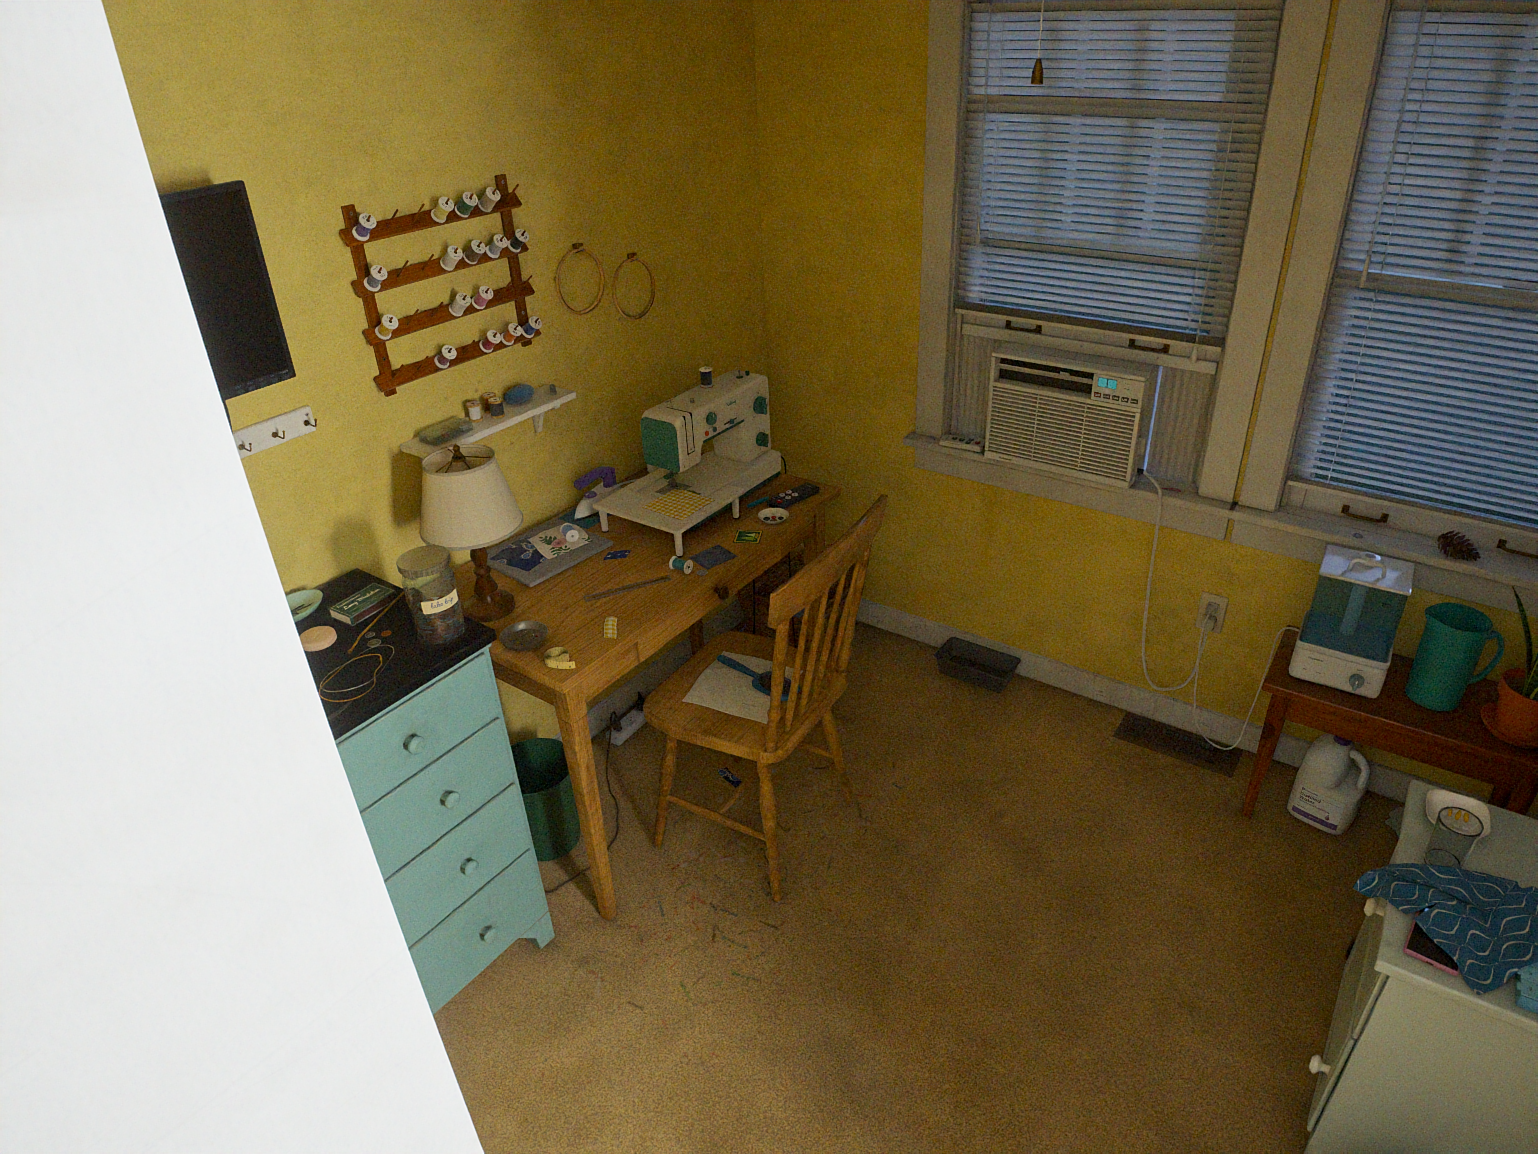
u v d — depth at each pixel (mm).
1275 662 2334
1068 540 2769
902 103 2491
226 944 100
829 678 2288
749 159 2775
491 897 2010
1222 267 2236
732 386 2440
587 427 2527
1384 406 2159
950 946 2184
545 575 2205
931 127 2457
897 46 2432
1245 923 2198
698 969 2156
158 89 1502
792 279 2926
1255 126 2067
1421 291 2021
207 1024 100
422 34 1852
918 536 3073
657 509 2323
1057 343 2569
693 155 2579
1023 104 2366
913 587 3174
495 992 2117
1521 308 1933
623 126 2348
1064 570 2819
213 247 1484
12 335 70
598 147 2301
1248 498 2400
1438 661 2096
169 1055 97
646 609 2085
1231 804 2530
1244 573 2508
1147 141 2210
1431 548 2200
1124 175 2269
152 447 81
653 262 2565
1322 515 2359
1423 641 2130
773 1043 1991
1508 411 2022
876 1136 1811
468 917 1967
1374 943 1570
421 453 2030
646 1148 1806
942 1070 1923
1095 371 2428
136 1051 94
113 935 89
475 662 1802
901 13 2389
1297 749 2616
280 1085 110
